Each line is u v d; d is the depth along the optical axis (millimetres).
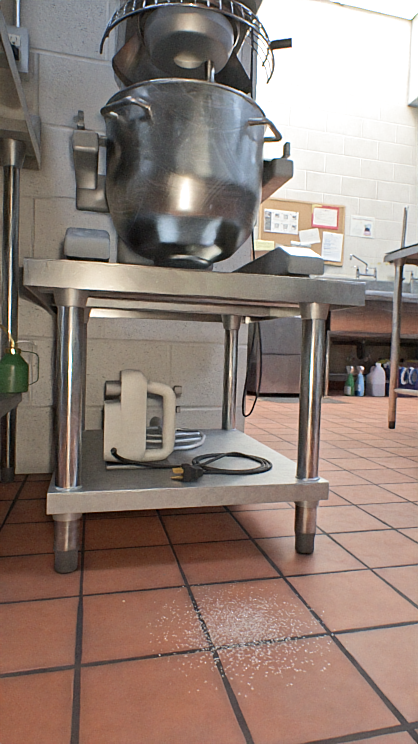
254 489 830
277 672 551
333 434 2199
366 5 4751
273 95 4592
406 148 4976
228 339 1371
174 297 901
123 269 723
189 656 574
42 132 1333
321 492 863
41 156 1335
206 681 532
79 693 507
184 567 809
